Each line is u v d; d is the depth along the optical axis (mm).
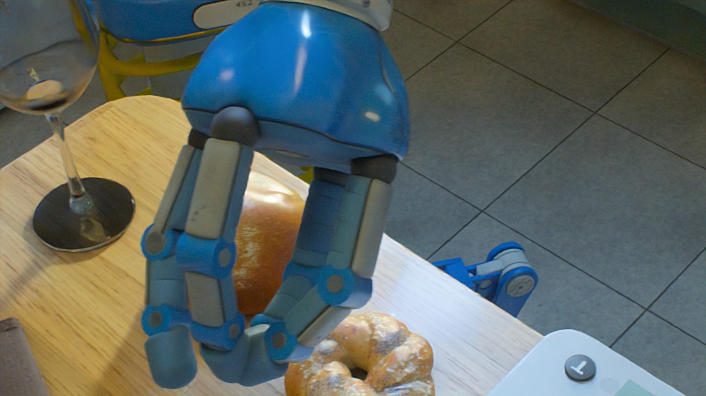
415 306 751
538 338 728
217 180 467
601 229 2014
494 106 2243
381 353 694
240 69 483
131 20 997
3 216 825
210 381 719
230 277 476
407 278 767
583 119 2205
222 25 1015
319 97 467
